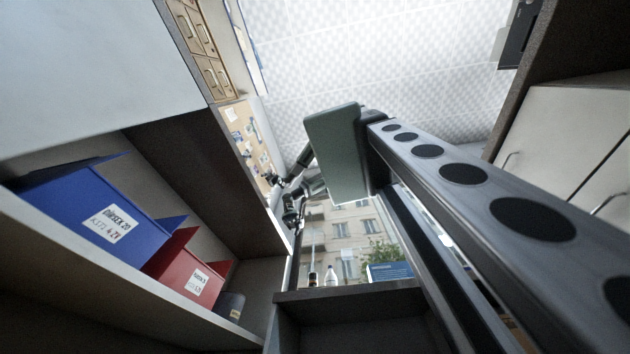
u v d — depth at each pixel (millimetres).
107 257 237
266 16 1423
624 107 317
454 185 232
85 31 227
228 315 539
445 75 1729
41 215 185
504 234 159
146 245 300
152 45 328
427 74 1720
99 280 254
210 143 541
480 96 1860
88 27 231
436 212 250
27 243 193
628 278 108
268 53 1579
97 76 235
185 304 340
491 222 173
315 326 820
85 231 227
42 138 178
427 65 1673
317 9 1407
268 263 926
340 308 661
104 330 398
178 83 379
